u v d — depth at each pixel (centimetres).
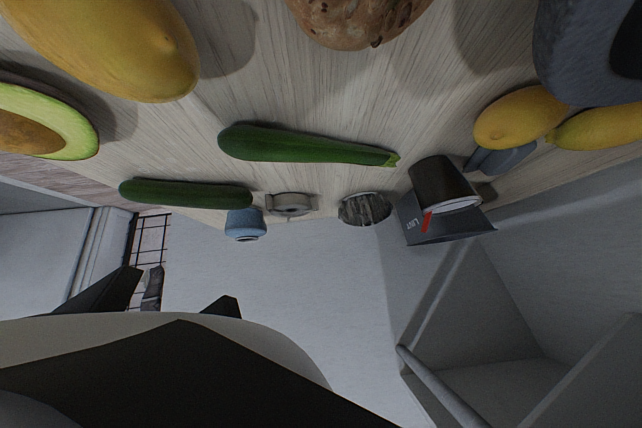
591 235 27.8
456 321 40.6
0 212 164.6
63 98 11.0
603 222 26.3
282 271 46.0
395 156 23.2
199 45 11.1
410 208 38.4
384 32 9.9
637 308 25.0
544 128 15.1
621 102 10.7
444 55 13.4
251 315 42.4
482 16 11.4
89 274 153.1
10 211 165.0
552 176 29.3
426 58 13.4
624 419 20.6
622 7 6.2
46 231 163.0
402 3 8.9
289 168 25.2
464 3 10.7
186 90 9.6
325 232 49.6
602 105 10.8
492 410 26.3
